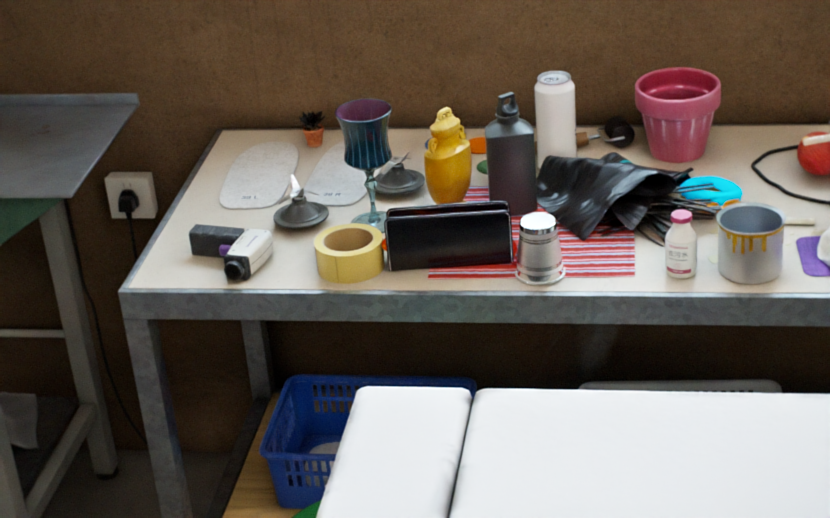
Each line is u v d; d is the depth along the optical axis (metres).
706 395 0.258
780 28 2.732
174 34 2.900
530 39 2.807
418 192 2.661
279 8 2.846
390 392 0.265
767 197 2.552
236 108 2.956
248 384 3.261
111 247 3.145
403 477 0.245
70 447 3.087
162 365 2.530
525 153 2.510
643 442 0.248
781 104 2.800
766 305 2.293
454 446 0.251
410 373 3.190
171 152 3.021
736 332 3.038
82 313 3.131
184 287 2.436
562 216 2.516
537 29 2.796
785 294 2.288
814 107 2.794
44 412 3.172
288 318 2.421
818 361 3.043
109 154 3.042
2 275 3.215
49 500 2.985
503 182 2.529
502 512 0.235
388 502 0.239
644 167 2.492
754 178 2.614
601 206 2.472
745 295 2.293
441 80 2.870
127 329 2.473
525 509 0.235
